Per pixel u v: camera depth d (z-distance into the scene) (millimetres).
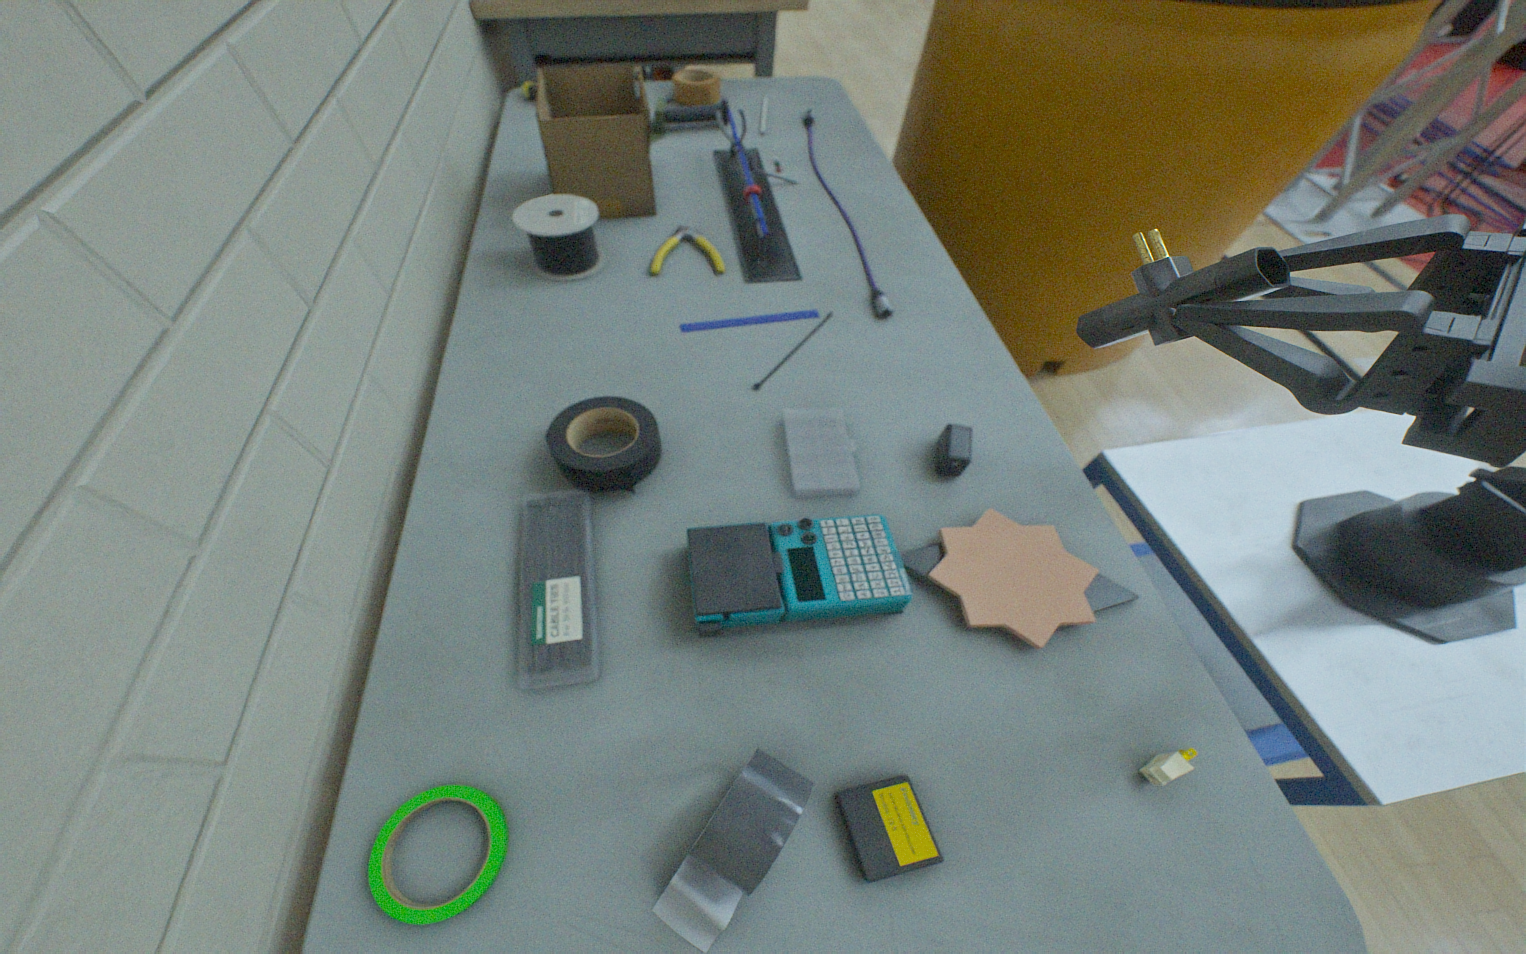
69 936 308
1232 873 446
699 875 429
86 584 336
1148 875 445
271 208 532
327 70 652
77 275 349
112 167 379
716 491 658
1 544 296
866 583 540
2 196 313
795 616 541
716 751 495
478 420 720
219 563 432
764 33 1372
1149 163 1200
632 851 452
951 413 733
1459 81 1874
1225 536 695
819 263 926
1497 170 2597
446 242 962
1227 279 257
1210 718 514
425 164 907
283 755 476
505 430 711
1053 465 684
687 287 886
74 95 359
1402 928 984
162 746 372
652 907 431
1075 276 1457
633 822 464
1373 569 645
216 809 407
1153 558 1061
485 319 838
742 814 391
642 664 540
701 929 420
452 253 984
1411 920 991
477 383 759
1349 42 1028
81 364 346
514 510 641
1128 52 1070
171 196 423
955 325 836
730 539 564
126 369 374
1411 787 535
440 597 579
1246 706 905
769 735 503
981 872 445
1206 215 1307
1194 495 731
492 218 1000
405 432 747
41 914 297
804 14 3830
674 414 729
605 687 527
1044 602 559
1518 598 649
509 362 784
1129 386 1761
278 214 541
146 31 417
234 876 416
